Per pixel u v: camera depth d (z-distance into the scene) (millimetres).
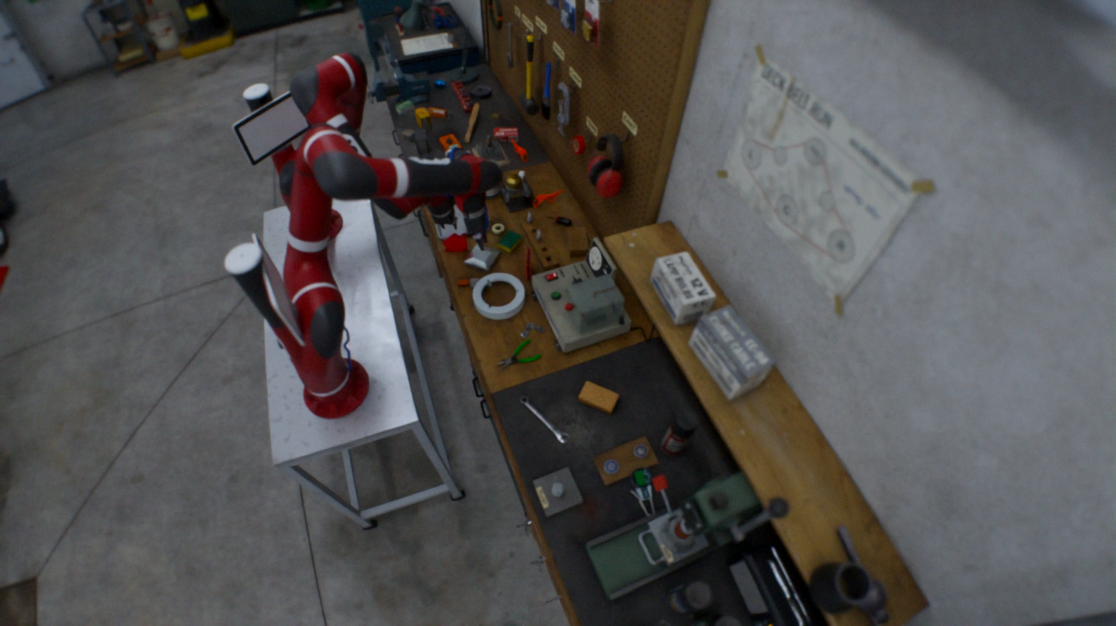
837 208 820
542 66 1639
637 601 1185
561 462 1386
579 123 1657
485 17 2321
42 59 4093
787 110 851
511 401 1486
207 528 2000
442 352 2606
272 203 3211
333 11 5039
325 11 4999
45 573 1758
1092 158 421
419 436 1500
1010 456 622
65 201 3214
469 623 1885
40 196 3254
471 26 2860
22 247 2921
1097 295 458
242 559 1943
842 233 827
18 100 4201
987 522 681
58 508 1944
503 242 1820
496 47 2306
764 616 1080
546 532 1274
